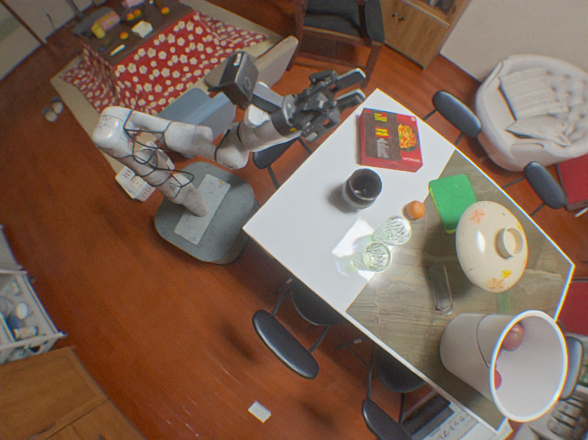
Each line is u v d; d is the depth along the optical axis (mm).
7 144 1644
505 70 1242
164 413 1154
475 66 1741
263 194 1528
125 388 1182
